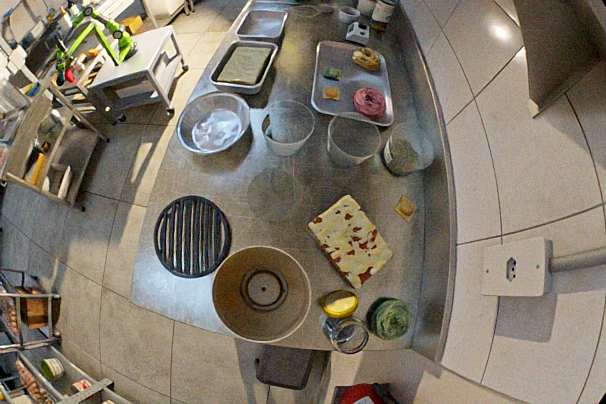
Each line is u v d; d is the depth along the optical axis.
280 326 0.355
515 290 0.177
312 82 0.588
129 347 1.029
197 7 2.081
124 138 1.460
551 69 0.113
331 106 0.565
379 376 0.521
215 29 1.898
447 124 0.458
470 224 0.349
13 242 1.046
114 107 1.310
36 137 0.872
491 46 0.260
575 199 0.119
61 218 1.221
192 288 0.417
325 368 1.053
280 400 1.027
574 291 0.095
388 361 0.510
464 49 0.353
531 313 0.157
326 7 0.739
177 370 1.030
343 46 0.641
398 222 0.487
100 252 1.197
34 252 1.084
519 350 0.149
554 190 0.159
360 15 0.748
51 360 0.660
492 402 0.144
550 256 0.146
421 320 0.402
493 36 0.245
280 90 0.572
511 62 0.218
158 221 0.434
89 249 1.190
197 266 0.415
